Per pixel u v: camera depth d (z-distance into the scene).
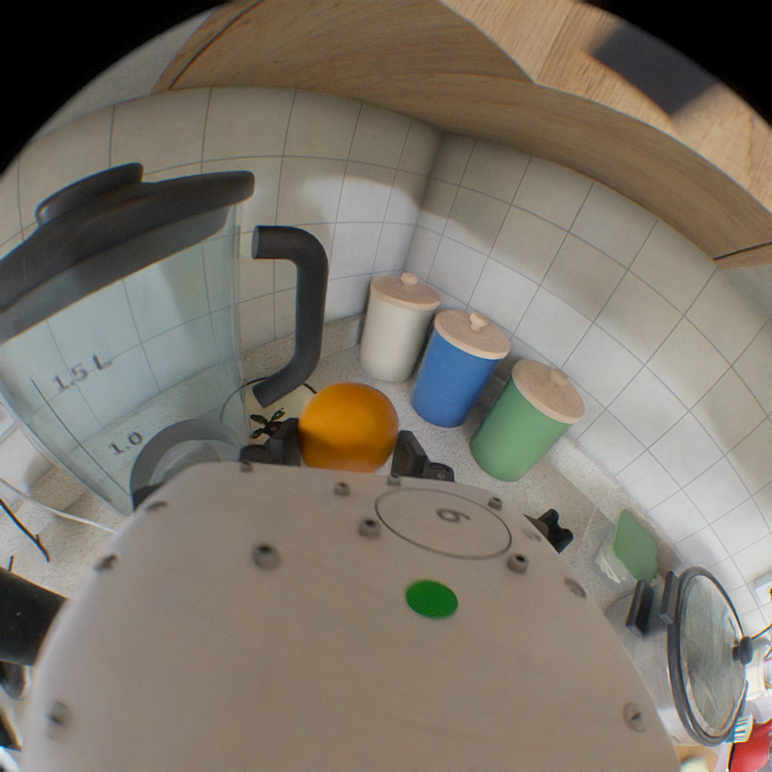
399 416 0.522
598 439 0.474
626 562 0.374
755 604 0.296
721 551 0.353
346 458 0.123
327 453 0.121
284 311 0.424
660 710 0.184
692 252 0.199
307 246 0.111
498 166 0.299
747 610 0.316
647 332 0.319
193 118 0.091
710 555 0.376
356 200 0.340
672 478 0.394
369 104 0.193
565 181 0.257
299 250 0.111
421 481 0.084
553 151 0.198
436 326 0.412
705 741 0.122
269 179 0.226
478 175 0.329
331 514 0.054
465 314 0.450
